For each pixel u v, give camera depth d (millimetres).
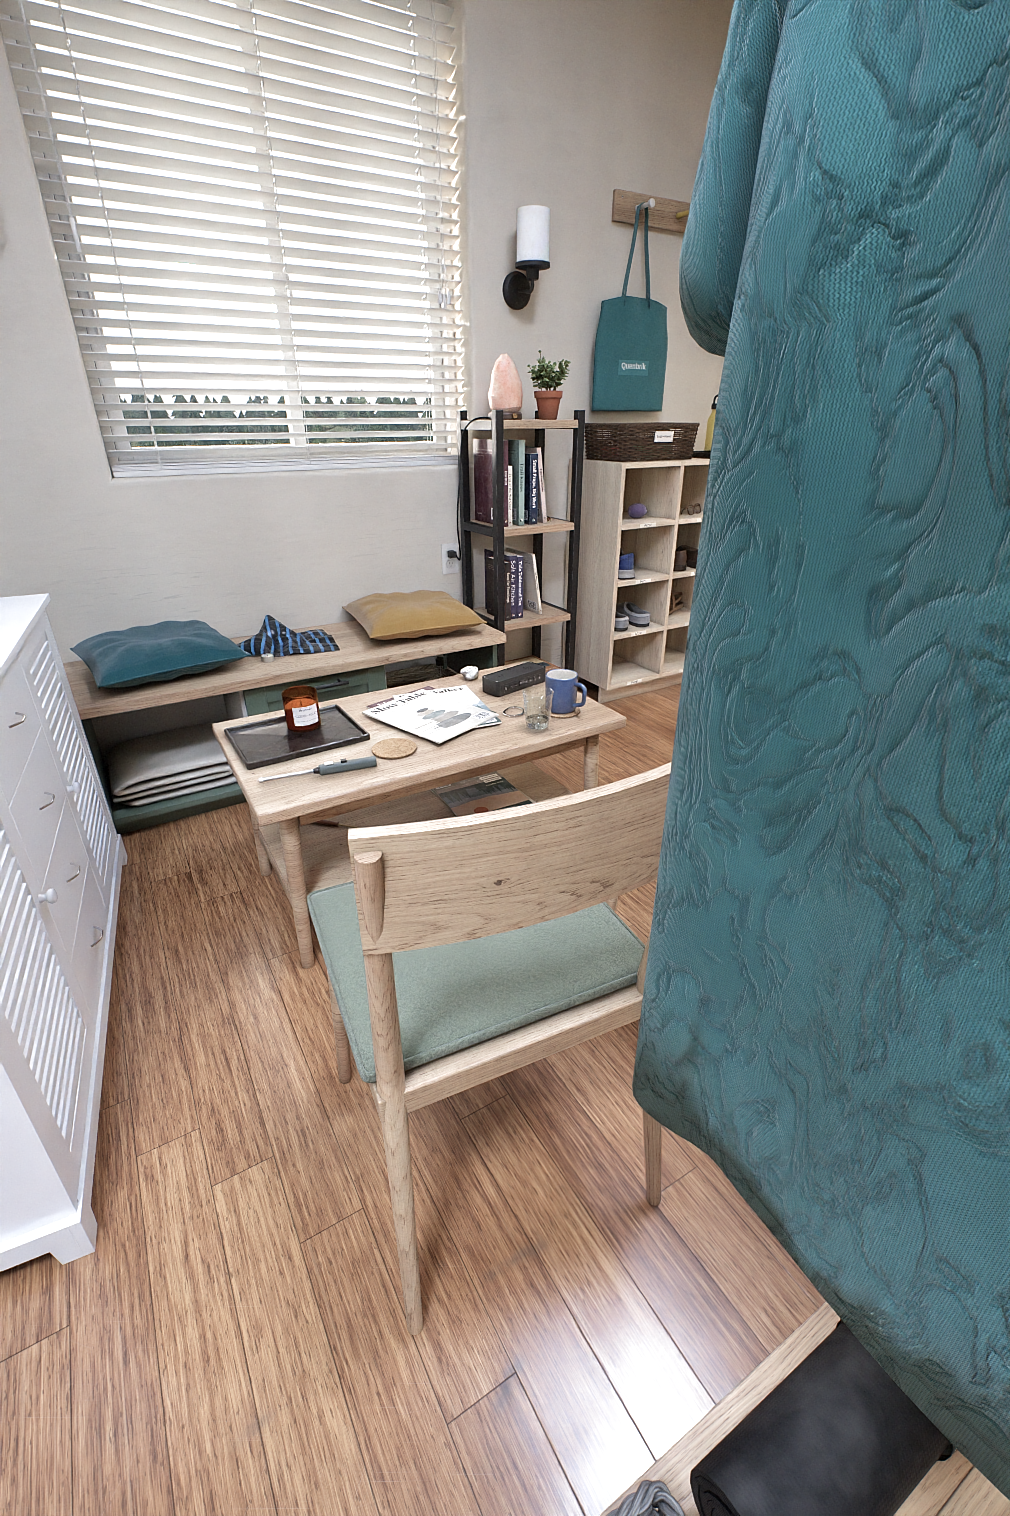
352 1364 886
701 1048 388
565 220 2337
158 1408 847
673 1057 406
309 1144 1153
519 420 2220
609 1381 869
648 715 2798
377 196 2086
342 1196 1076
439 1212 1054
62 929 1196
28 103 1651
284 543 2275
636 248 2509
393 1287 964
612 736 2616
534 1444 816
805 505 251
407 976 900
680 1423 833
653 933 391
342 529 2356
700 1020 380
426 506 2479
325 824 1749
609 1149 1144
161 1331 918
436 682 1903
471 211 2176
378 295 2206
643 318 2571
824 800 285
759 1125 371
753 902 329
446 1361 888
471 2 1961
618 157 2347
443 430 2453
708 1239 1019
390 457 2392
